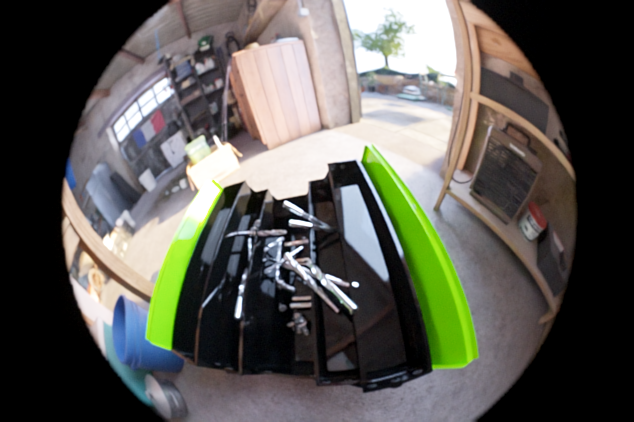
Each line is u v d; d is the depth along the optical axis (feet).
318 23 1.946
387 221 0.922
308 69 3.029
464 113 0.789
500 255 0.995
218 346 0.722
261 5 1.307
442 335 0.415
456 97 1.133
